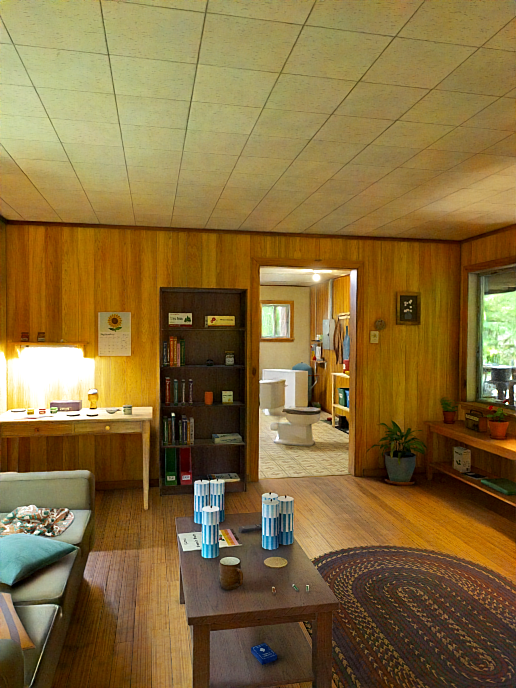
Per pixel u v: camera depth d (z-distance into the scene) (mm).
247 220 4432
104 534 3649
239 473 4905
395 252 5186
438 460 5343
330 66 1873
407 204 3853
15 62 1860
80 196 3681
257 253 4914
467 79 1963
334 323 8976
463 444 5142
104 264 4645
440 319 5303
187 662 2235
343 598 2773
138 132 2502
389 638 2410
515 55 1792
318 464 5644
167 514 4059
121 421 4118
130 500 4393
